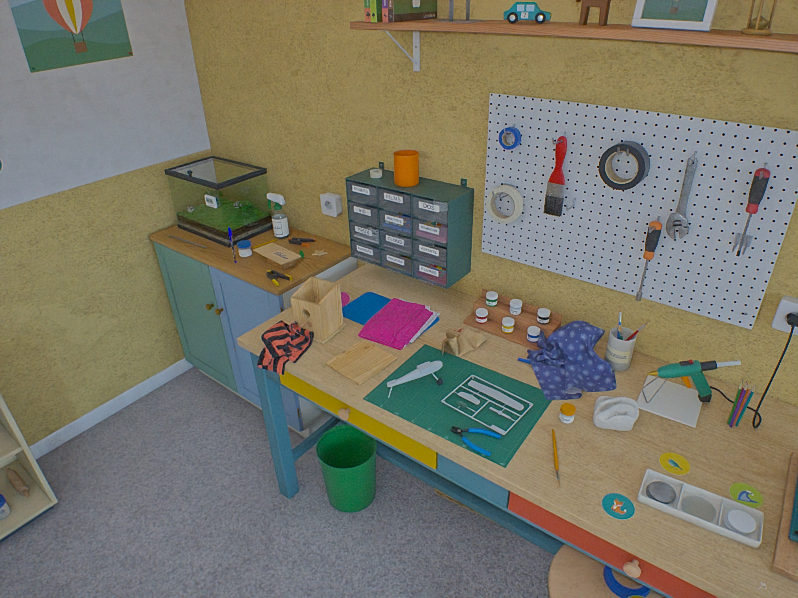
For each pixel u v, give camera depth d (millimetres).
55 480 2107
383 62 1699
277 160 2223
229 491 2062
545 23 1257
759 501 1096
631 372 1488
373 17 1405
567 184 1470
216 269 2068
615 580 1219
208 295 2200
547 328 1601
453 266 1728
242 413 2448
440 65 1580
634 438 1271
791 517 1025
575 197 1472
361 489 1913
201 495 2045
